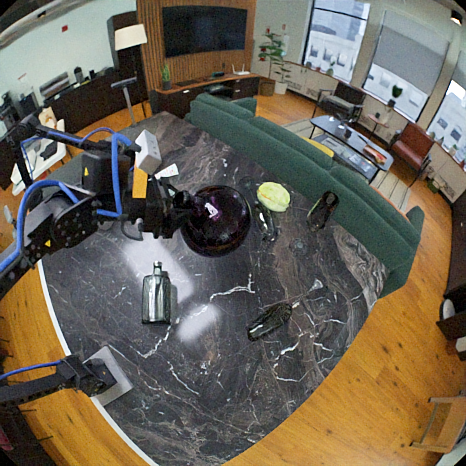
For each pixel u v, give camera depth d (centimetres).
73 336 46.6
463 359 72.6
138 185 26.9
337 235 74.3
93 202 21.4
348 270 66.1
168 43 160.8
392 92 197.0
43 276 56.5
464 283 96.0
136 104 308.1
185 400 41.5
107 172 22.1
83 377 27.6
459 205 172.2
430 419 45.3
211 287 61.4
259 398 43.0
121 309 54.8
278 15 229.7
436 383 74.1
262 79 400.8
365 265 67.4
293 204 81.6
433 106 153.6
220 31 181.6
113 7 122.0
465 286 94.5
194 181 86.1
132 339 50.1
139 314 54.7
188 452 30.6
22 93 118.2
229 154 98.1
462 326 78.2
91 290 56.8
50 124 115.5
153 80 202.7
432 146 191.5
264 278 63.8
